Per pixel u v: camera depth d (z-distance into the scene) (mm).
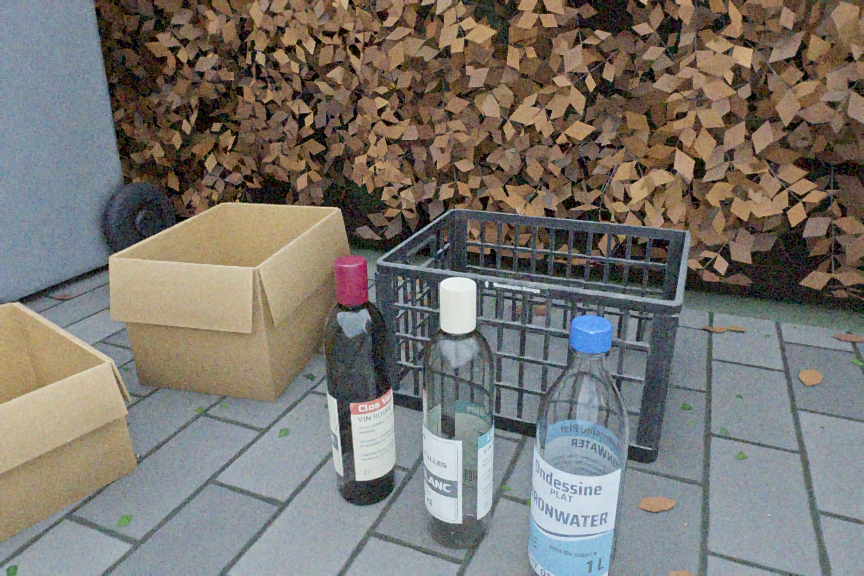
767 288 1268
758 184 1104
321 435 865
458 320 580
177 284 885
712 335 1122
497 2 1273
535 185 1301
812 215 1163
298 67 1440
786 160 1085
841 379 975
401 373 970
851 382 967
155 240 1003
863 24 963
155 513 730
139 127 1704
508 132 1249
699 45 1107
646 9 1114
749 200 1167
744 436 845
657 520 705
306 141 1581
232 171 1685
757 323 1163
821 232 1119
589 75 1163
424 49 1288
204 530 703
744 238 1189
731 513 713
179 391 979
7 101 1192
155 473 796
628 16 1187
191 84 1573
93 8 1325
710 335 1122
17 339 929
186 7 1490
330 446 842
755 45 1123
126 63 1628
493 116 1266
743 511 715
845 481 759
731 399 929
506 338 1100
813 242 1159
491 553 665
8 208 1231
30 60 1218
